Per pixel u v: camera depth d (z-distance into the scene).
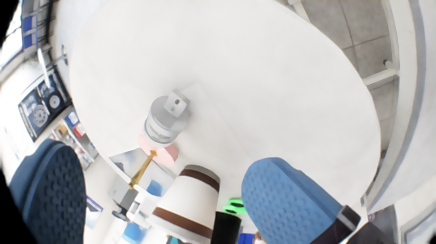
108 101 0.137
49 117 1.373
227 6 0.063
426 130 0.057
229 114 0.103
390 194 0.137
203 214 0.113
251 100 0.092
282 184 0.055
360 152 0.094
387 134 0.790
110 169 2.530
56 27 0.903
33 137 0.835
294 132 0.099
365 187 0.123
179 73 0.093
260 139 0.110
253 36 0.070
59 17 0.784
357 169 0.107
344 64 0.064
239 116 0.102
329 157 0.105
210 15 0.068
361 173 0.109
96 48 0.096
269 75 0.080
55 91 1.587
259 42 0.071
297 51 0.068
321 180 0.126
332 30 0.583
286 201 0.052
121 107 0.134
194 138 0.128
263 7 0.060
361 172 0.108
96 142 0.263
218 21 0.069
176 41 0.080
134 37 0.083
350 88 0.070
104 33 0.085
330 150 0.100
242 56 0.078
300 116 0.090
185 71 0.091
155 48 0.086
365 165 0.101
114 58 0.098
